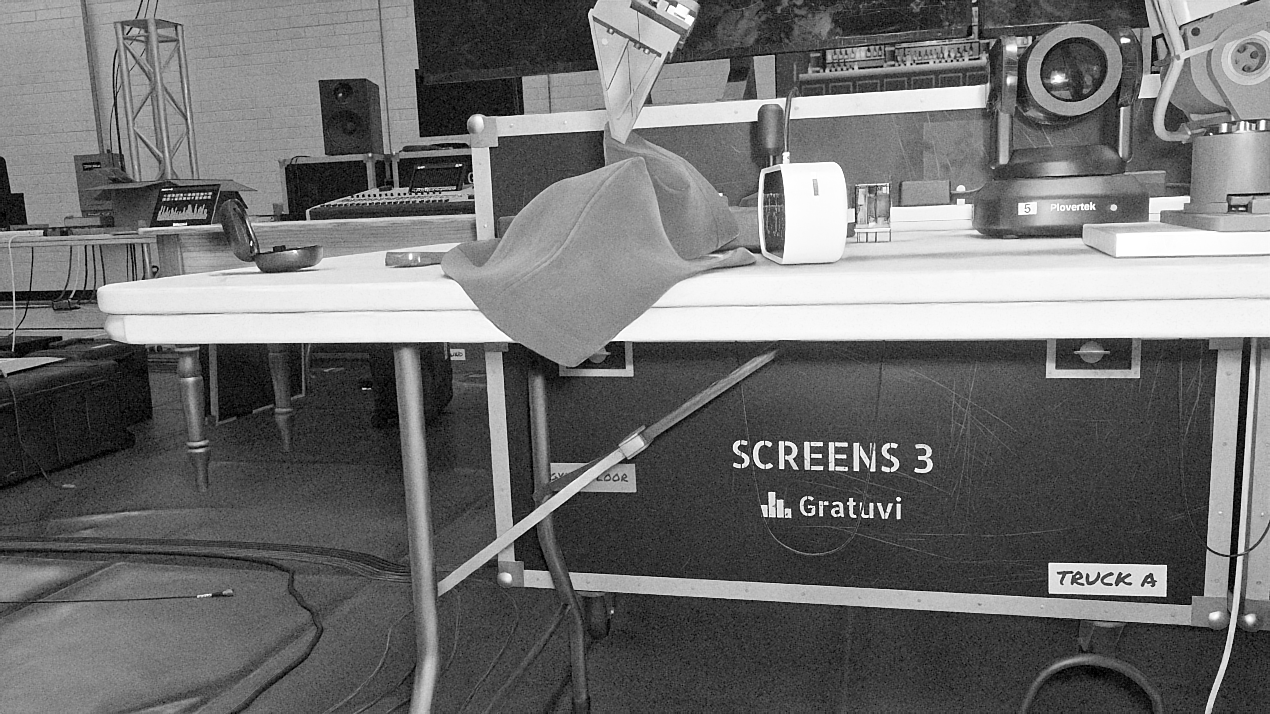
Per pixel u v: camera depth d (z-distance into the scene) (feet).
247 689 5.366
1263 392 4.394
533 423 4.276
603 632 5.711
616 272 2.157
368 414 12.555
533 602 6.387
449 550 7.425
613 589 5.303
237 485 9.469
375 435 11.356
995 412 4.686
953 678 5.174
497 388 5.269
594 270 2.181
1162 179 3.801
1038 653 5.412
